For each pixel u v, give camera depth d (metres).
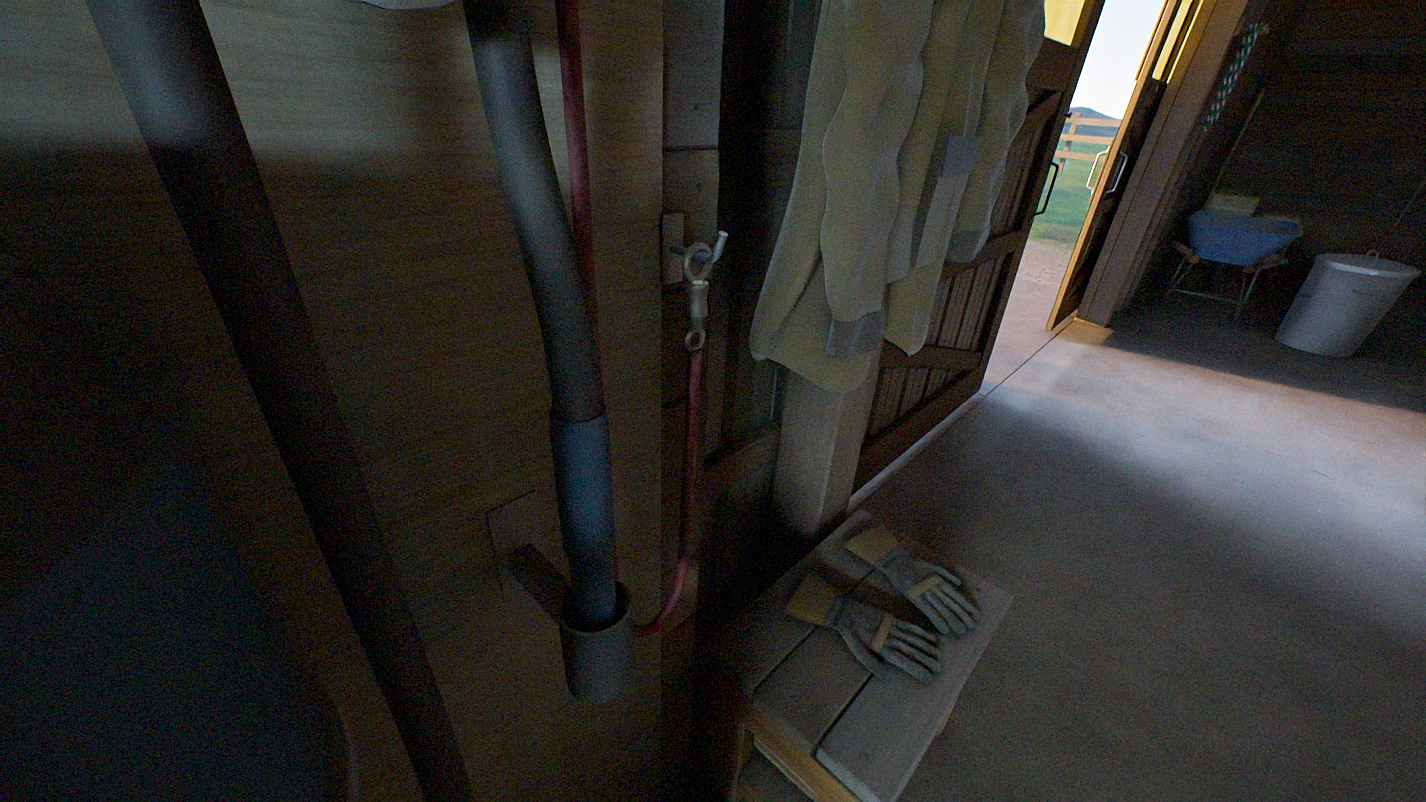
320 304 0.354
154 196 0.286
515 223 0.323
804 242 0.635
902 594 1.099
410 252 0.381
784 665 0.944
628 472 0.636
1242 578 1.855
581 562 0.416
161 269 0.297
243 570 0.225
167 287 0.301
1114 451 2.504
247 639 0.203
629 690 0.821
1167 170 3.479
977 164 0.795
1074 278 3.845
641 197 0.507
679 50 0.491
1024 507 2.103
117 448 0.158
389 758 0.534
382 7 0.232
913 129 0.648
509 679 0.617
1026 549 1.900
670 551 0.780
